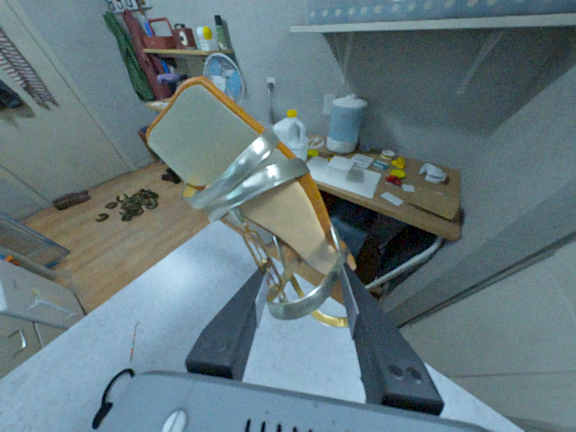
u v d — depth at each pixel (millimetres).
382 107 947
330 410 51
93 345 396
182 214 1810
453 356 588
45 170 1807
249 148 84
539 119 505
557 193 358
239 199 96
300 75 1092
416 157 991
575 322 345
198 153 106
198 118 88
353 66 916
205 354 71
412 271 900
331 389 342
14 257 1137
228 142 99
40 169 1779
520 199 438
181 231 1651
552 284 401
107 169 2198
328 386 345
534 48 604
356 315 92
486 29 636
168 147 103
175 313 440
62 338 406
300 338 400
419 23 536
